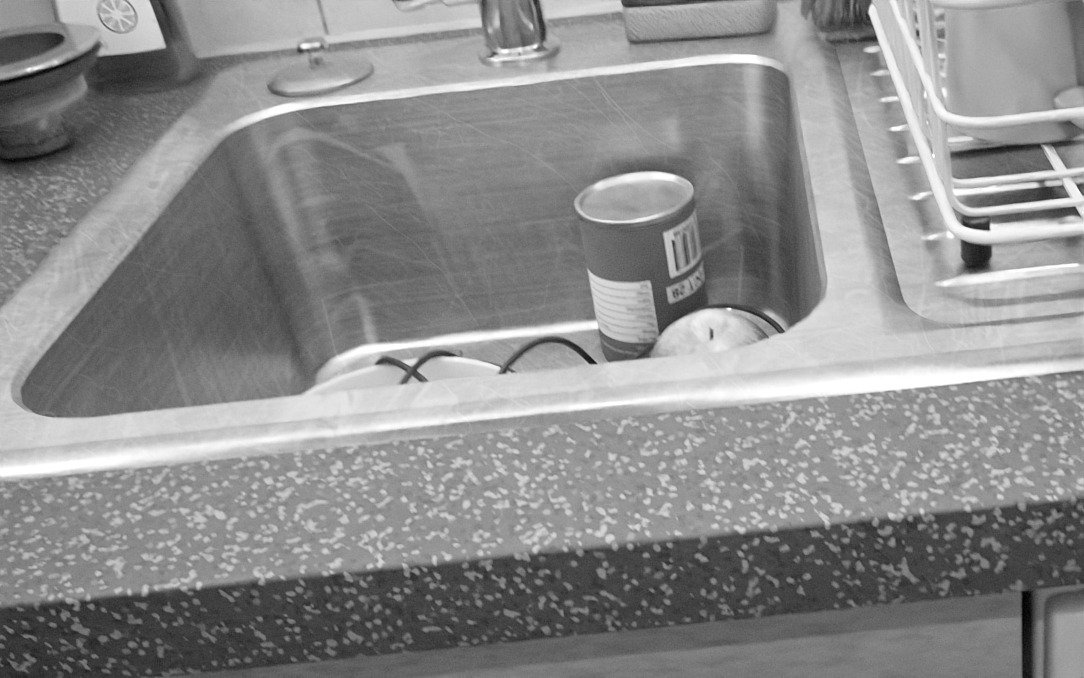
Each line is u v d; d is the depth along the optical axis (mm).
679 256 822
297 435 508
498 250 901
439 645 458
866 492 448
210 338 761
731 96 856
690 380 515
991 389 494
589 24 929
